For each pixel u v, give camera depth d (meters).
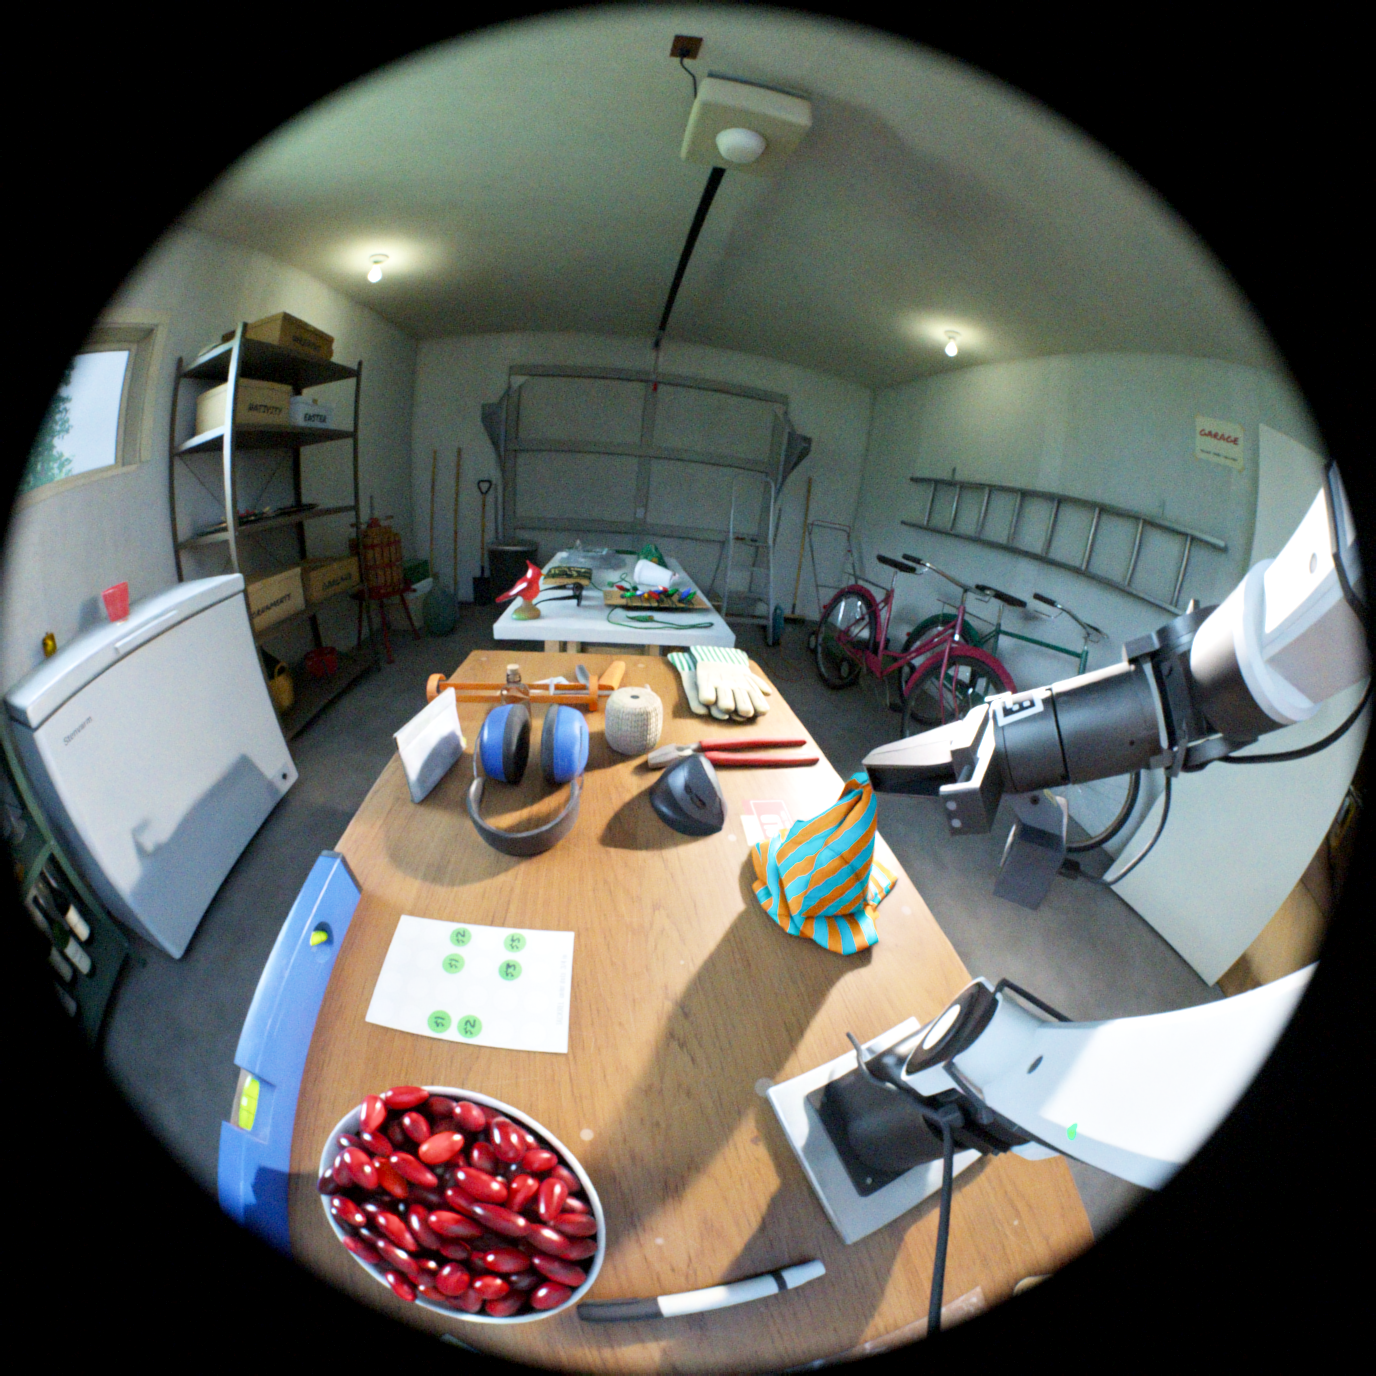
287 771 1.162
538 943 0.287
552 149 0.613
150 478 0.596
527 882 0.340
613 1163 0.149
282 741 1.144
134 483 0.517
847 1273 0.065
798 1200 0.125
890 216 0.835
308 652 1.792
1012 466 1.874
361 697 1.885
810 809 0.473
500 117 0.377
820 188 0.783
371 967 0.231
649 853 0.391
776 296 1.817
